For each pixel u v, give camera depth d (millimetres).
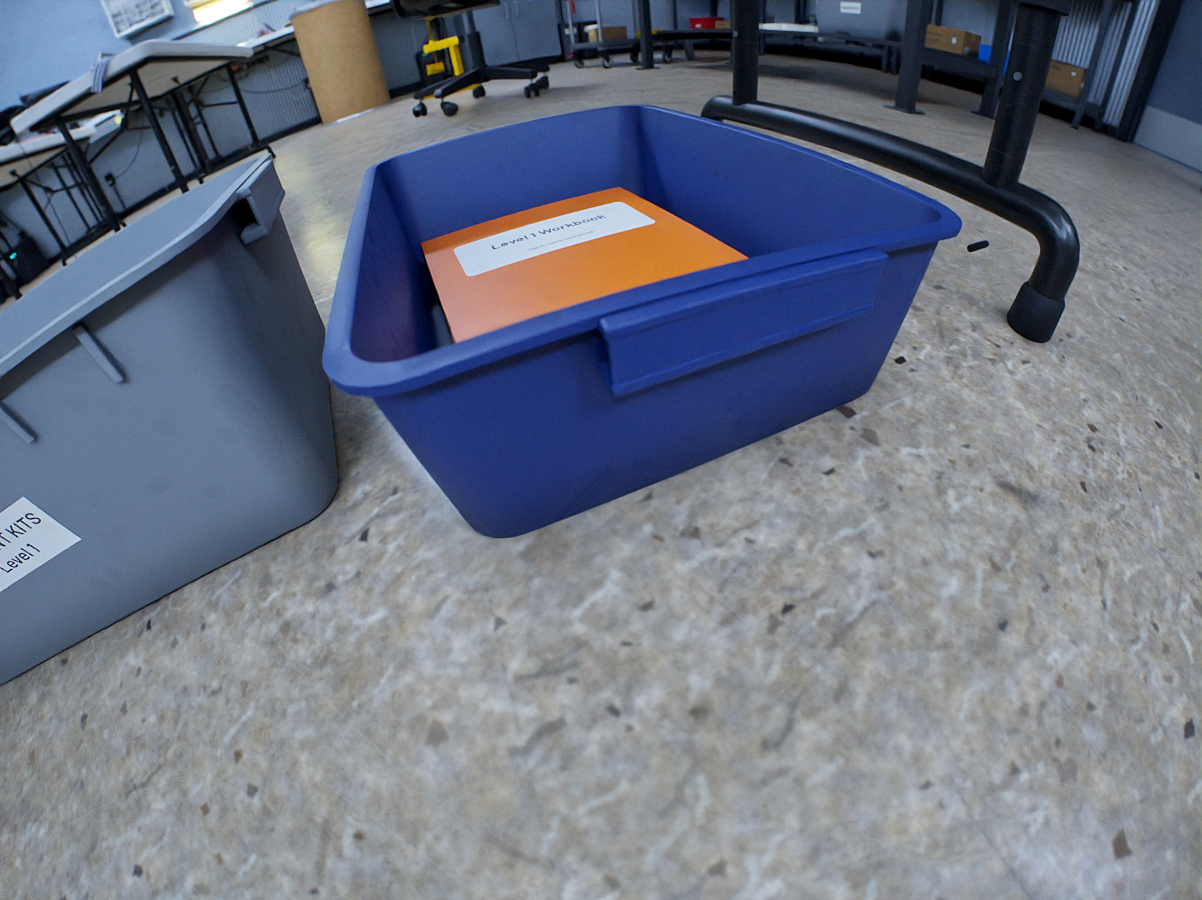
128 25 1823
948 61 1016
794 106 1043
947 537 200
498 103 1516
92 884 96
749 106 474
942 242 422
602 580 208
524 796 147
